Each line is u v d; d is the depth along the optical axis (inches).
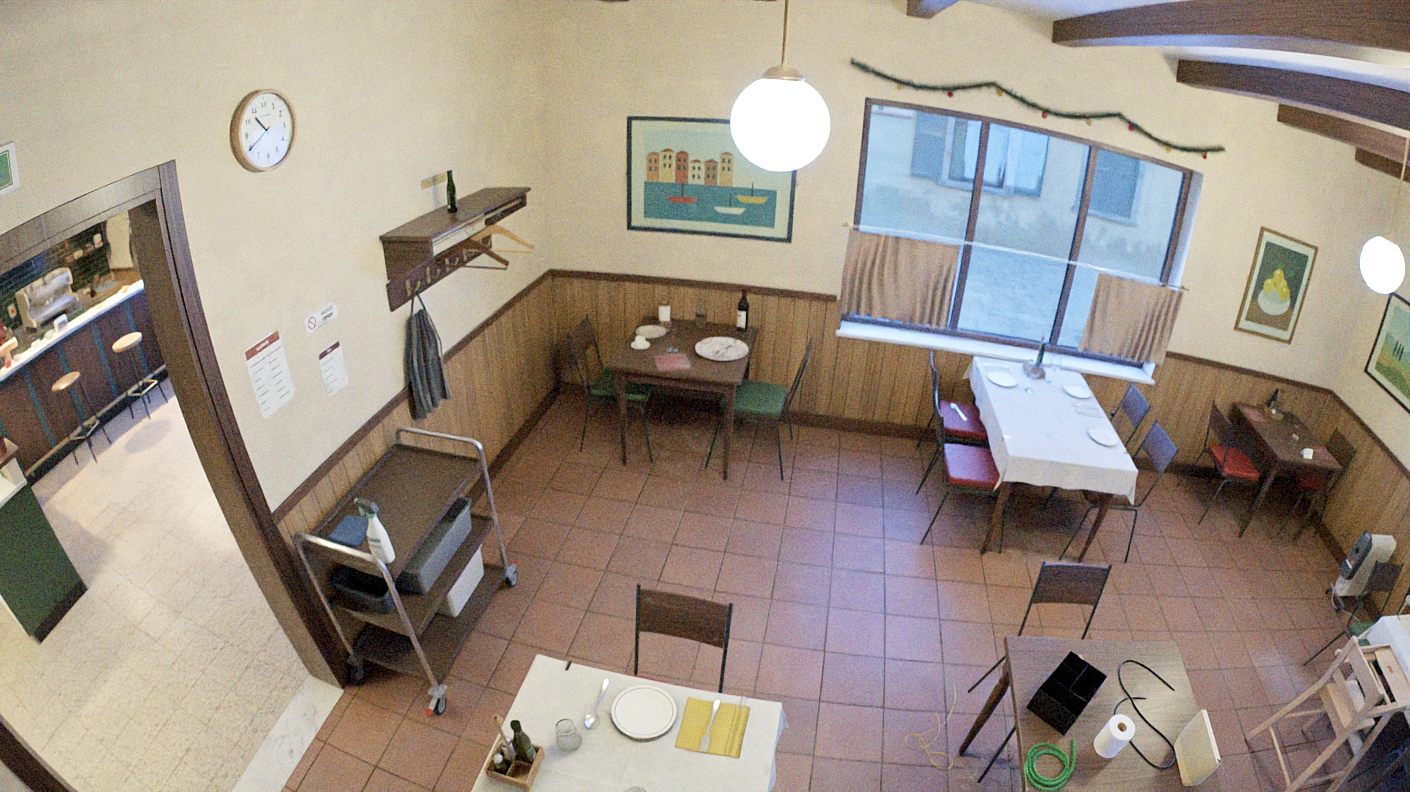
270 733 85.56
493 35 118.56
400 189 101.87
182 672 90.85
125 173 45.27
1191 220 131.98
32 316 158.09
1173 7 62.41
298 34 66.20
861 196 155.33
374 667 103.62
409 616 92.85
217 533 127.64
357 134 86.43
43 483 129.84
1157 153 124.83
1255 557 131.99
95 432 159.21
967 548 140.90
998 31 120.82
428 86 101.82
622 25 136.90
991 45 123.05
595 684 74.38
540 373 179.41
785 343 173.42
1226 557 133.22
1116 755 62.30
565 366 190.34
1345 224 113.85
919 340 165.61
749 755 66.60
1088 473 120.14
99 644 88.76
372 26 81.29
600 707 71.44
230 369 69.44
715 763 65.55
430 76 101.48
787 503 154.32
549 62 144.38
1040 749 64.96
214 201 60.85
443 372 122.55
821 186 149.97
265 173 68.88
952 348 163.01
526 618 119.01
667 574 132.30
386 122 92.95
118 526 122.07
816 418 182.65
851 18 127.11
